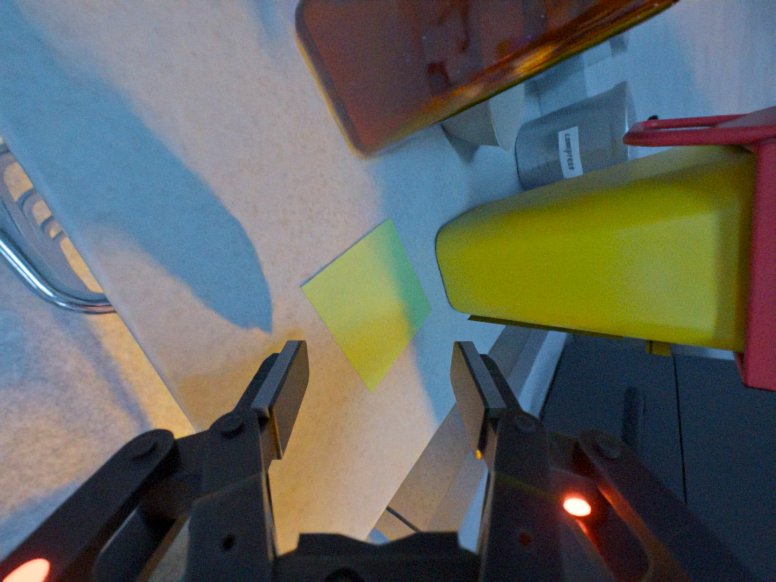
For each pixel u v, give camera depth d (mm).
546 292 165
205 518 50
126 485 60
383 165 176
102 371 713
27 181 636
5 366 608
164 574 789
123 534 68
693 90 339
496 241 174
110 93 89
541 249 157
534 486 61
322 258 143
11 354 614
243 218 116
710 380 340
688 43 327
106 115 88
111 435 721
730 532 224
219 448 68
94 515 55
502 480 58
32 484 629
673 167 127
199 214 105
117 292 89
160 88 98
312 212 139
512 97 237
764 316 108
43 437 642
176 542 810
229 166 113
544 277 163
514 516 51
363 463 158
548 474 64
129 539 67
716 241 111
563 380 411
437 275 216
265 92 124
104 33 88
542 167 325
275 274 125
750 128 98
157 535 68
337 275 148
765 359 112
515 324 200
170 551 800
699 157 127
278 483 123
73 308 139
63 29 82
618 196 131
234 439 70
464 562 50
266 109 124
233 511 51
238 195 115
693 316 125
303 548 52
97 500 57
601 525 71
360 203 162
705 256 115
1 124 74
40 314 644
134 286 91
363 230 163
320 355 140
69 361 674
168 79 99
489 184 287
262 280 121
